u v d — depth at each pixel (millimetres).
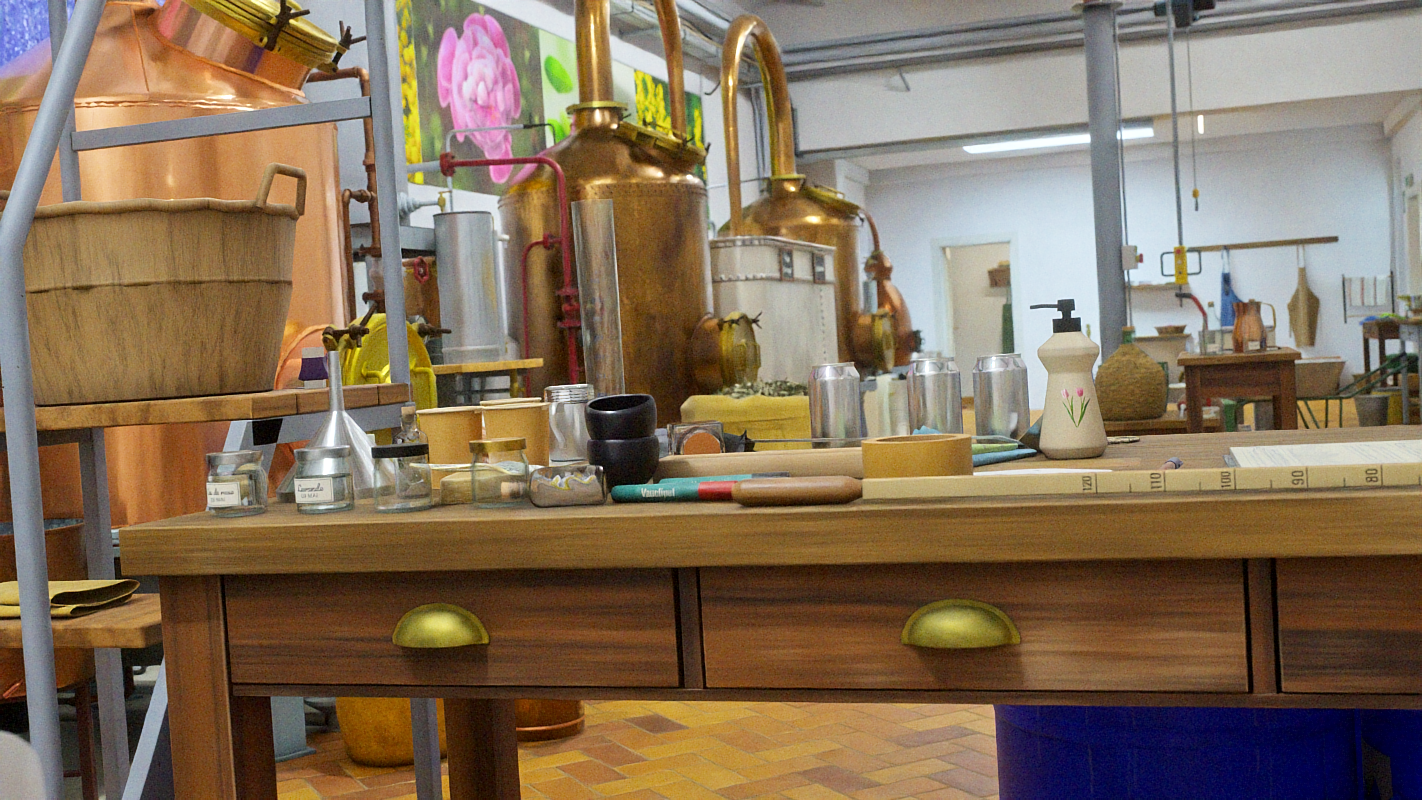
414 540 1477
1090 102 8898
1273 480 1269
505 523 1447
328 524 1505
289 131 4235
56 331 2055
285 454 4182
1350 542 1227
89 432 2484
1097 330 18171
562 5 10133
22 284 1576
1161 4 11370
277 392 2104
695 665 1433
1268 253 17560
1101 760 2012
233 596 1575
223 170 4065
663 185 7511
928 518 1327
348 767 3979
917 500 1374
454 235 5636
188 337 2080
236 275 2108
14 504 1574
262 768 1629
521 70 9455
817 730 4059
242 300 2126
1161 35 13186
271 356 2218
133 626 1773
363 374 4125
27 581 1575
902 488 1363
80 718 3694
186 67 4127
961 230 18586
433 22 8389
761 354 8616
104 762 2512
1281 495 1245
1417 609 1241
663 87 11963
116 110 3940
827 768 3697
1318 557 1261
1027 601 1334
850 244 11113
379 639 1527
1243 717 1963
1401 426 1848
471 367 5417
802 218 10916
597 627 1456
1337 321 17380
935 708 4214
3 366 1569
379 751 3935
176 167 3996
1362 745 2138
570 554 1429
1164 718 1972
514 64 9362
